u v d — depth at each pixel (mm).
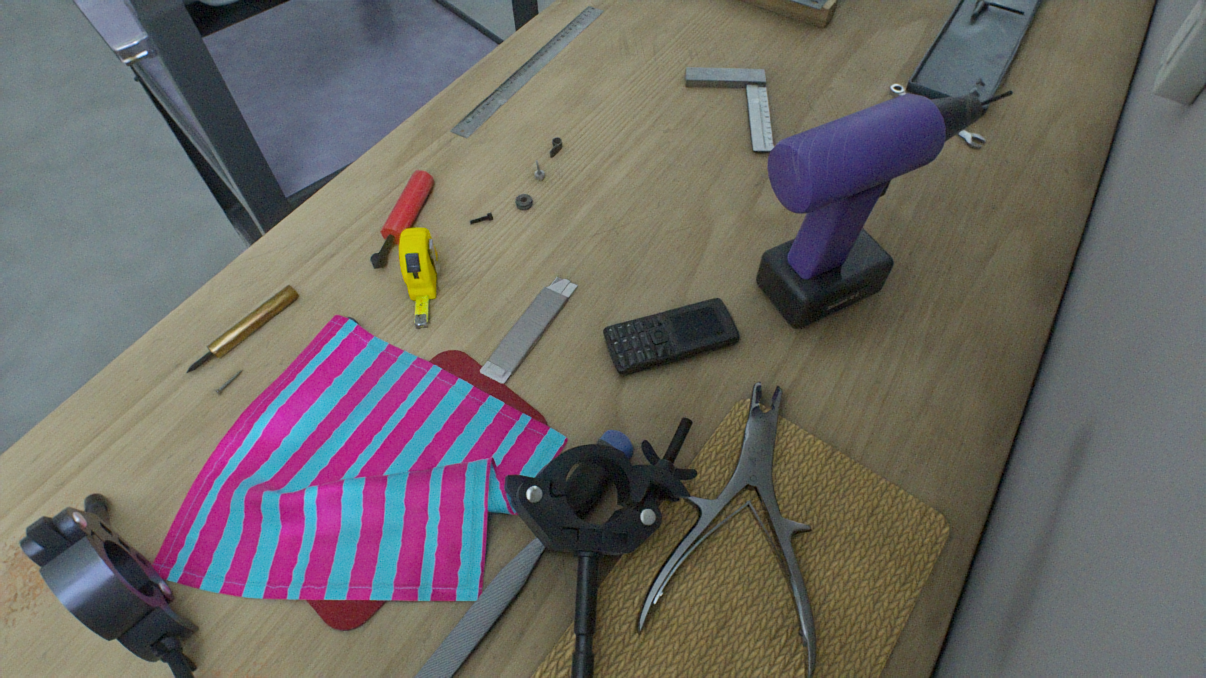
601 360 656
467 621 514
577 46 946
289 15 1419
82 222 2015
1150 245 519
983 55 922
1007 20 970
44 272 1906
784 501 571
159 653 463
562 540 503
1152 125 691
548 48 942
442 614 526
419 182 763
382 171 808
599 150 824
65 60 2491
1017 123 846
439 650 504
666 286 706
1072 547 391
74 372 1715
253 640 516
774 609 523
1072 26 967
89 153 2191
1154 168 609
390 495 565
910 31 960
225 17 909
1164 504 317
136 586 498
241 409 630
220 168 1143
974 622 483
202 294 707
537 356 659
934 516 562
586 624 496
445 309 692
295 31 1384
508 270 720
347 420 619
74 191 2091
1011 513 526
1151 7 996
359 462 594
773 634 513
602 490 566
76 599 438
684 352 643
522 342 661
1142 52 941
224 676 502
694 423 617
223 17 907
